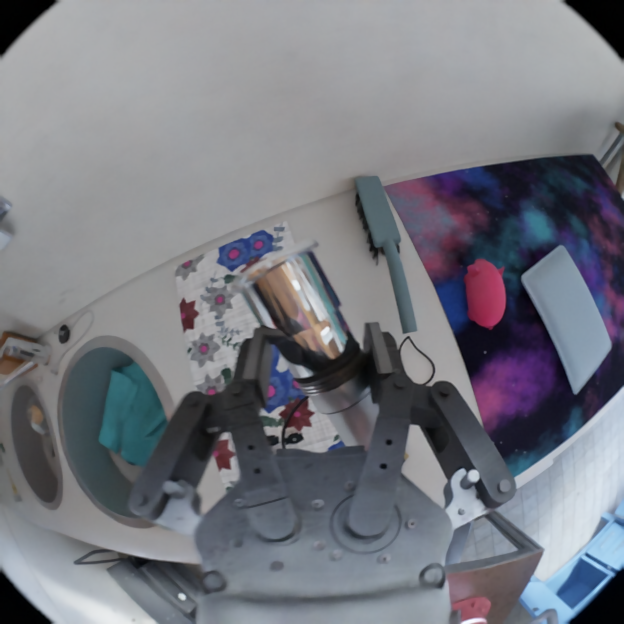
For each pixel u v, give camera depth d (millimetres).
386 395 107
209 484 400
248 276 121
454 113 341
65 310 507
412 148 416
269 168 389
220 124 285
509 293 402
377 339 134
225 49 188
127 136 241
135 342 483
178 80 204
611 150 367
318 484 81
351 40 208
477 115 346
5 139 123
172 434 95
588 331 326
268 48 202
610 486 775
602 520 695
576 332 331
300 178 430
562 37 120
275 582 54
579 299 342
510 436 346
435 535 61
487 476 73
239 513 73
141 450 552
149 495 73
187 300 483
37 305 432
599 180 416
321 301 129
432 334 411
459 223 444
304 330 126
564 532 796
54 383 499
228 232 506
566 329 337
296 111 301
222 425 113
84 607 457
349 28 191
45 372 513
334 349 131
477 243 431
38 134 157
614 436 884
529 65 214
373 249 454
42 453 600
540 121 348
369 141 384
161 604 690
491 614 325
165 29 137
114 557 1016
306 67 239
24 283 353
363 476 77
